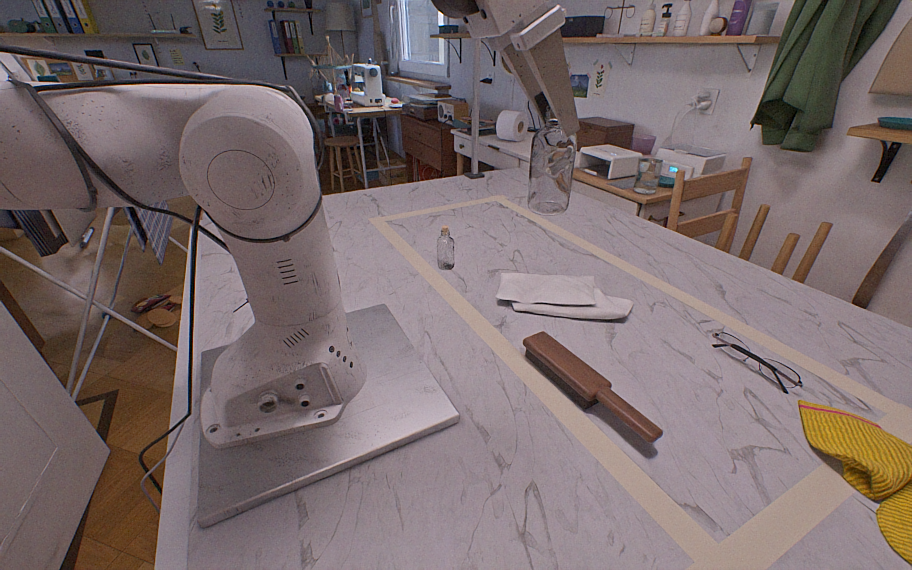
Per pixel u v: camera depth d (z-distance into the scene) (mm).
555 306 775
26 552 986
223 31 4347
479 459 509
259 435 510
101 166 351
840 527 437
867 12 1059
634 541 425
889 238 1202
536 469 497
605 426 552
